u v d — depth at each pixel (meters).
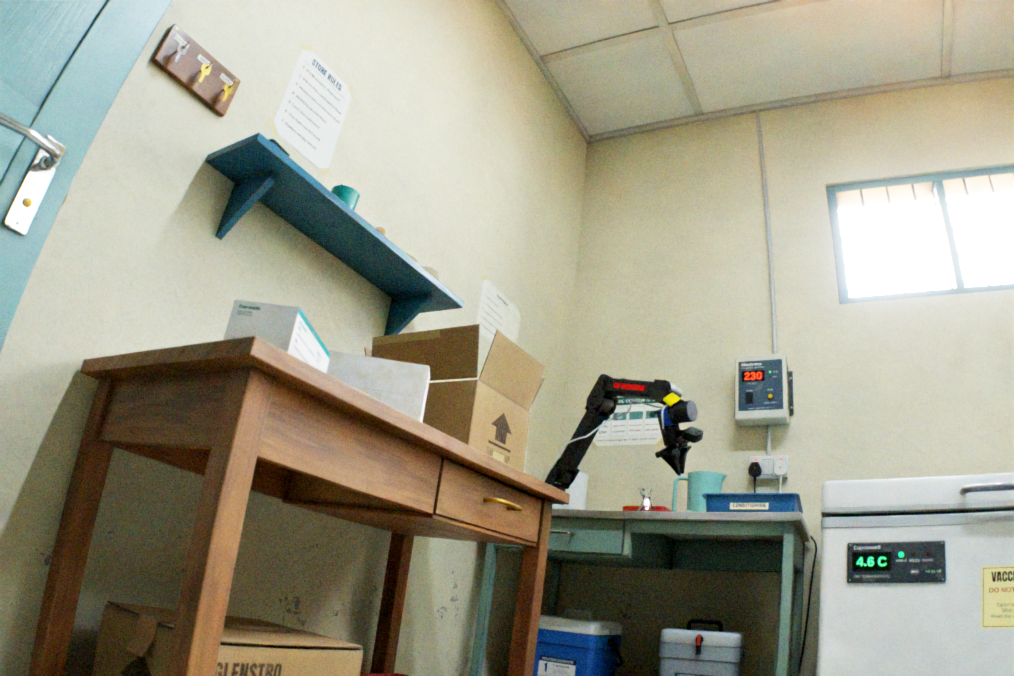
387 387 1.146
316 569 1.480
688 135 3.075
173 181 1.208
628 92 3.011
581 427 2.060
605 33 2.683
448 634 1.929
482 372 1.442
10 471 0.878
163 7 1.064
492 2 2.526
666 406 1.843
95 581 0.987
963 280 2.202
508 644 2.248
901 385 2.168
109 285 1.074
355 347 1.681
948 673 1.188
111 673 0.820
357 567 1.607
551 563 2.555
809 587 2.059
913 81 2.564
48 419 0.949
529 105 2.761
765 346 2.490
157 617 0.849
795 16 2.405
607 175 3.214
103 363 0.960
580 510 1.938
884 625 1.303
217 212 1.308
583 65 2.886
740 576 2.191
